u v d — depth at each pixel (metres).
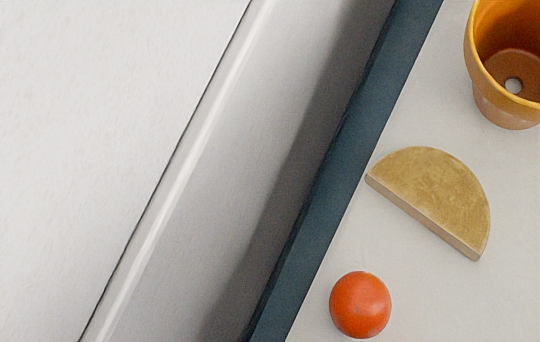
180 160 0.446
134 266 0.430
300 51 0.686
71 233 0.352
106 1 0.294
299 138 0.878
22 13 0.243
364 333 0.690
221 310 0.839
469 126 0.783
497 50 0.790
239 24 0.469
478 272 0.742
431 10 0.824
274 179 0.827
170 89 0.402
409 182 0.740
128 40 0.328
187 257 0.589
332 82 0.950
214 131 0.518
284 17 0.578
